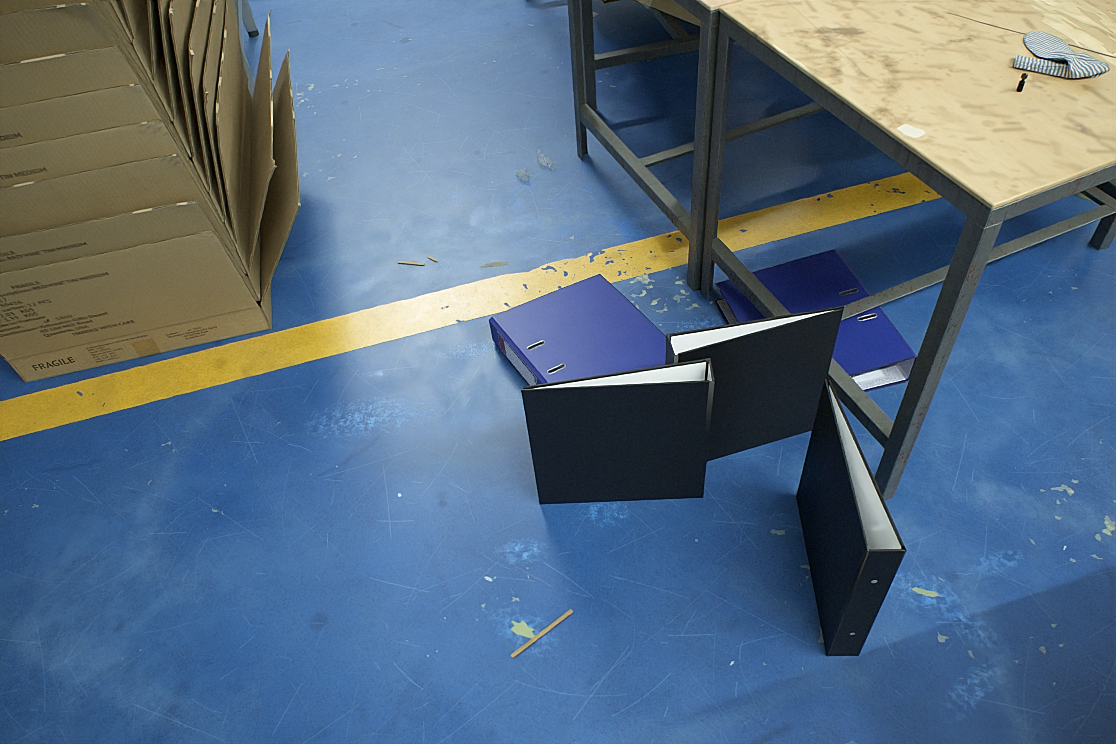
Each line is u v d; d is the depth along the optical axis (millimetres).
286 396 1769
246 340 1892
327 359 1834
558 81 2575
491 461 1616
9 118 1373
